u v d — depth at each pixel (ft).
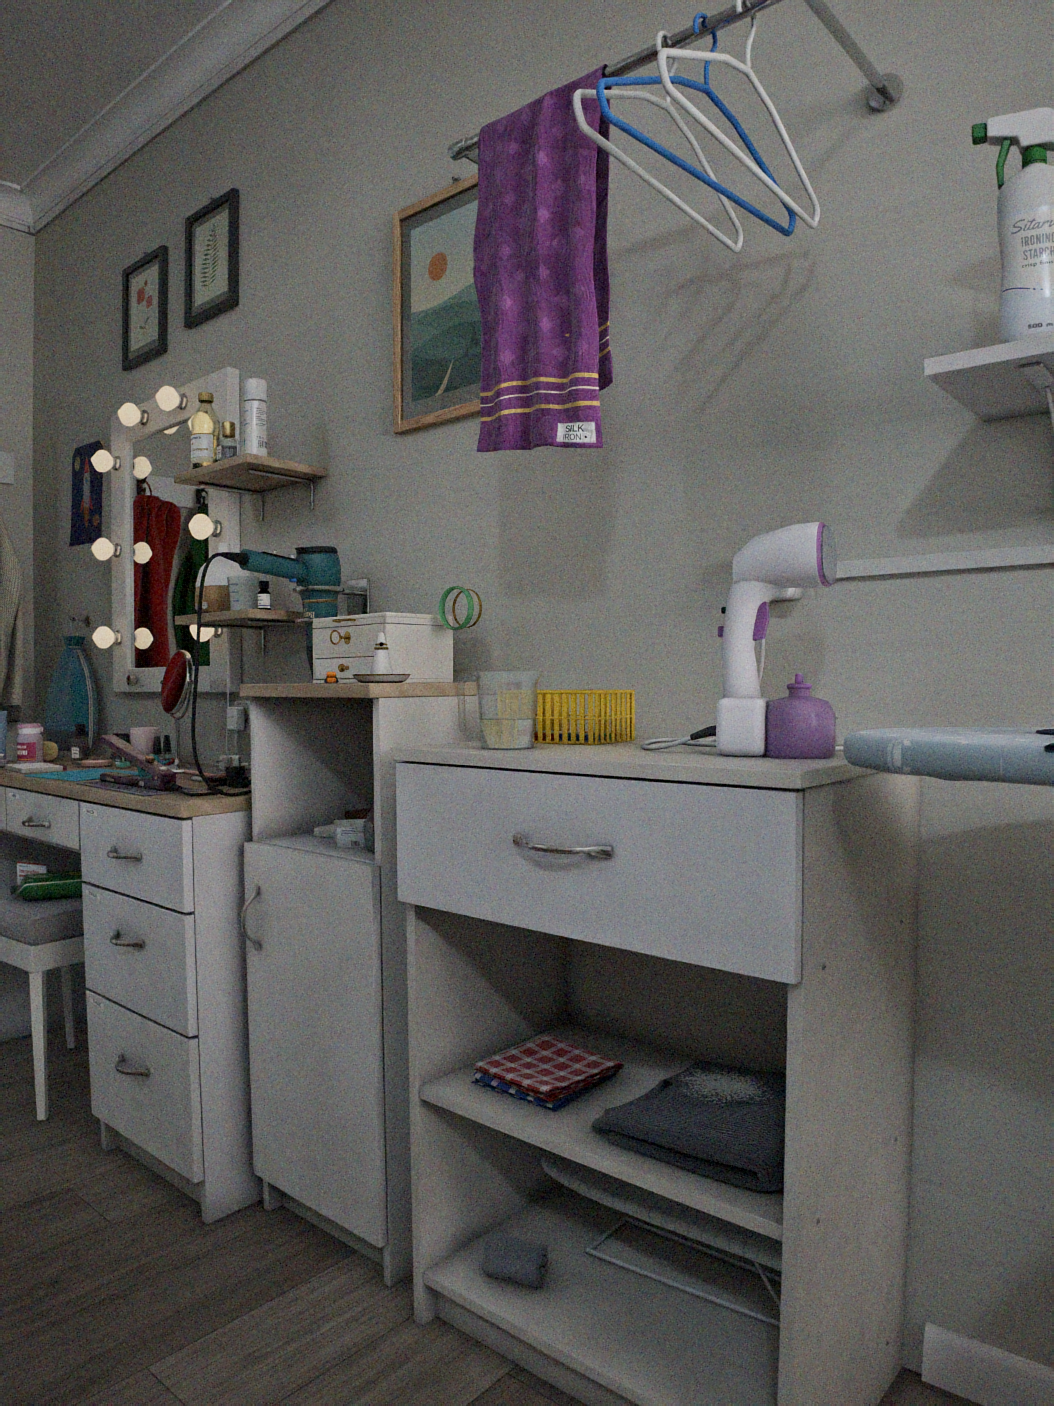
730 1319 4.136
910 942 4.018
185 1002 5.329
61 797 6.365
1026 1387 3.769
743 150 4.538
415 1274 4.542
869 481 4.195
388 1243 4.823
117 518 8.579
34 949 6.618
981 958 3.929
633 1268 4.505
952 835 4.000
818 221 4.052
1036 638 3.762
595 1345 3.982
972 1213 3.959
